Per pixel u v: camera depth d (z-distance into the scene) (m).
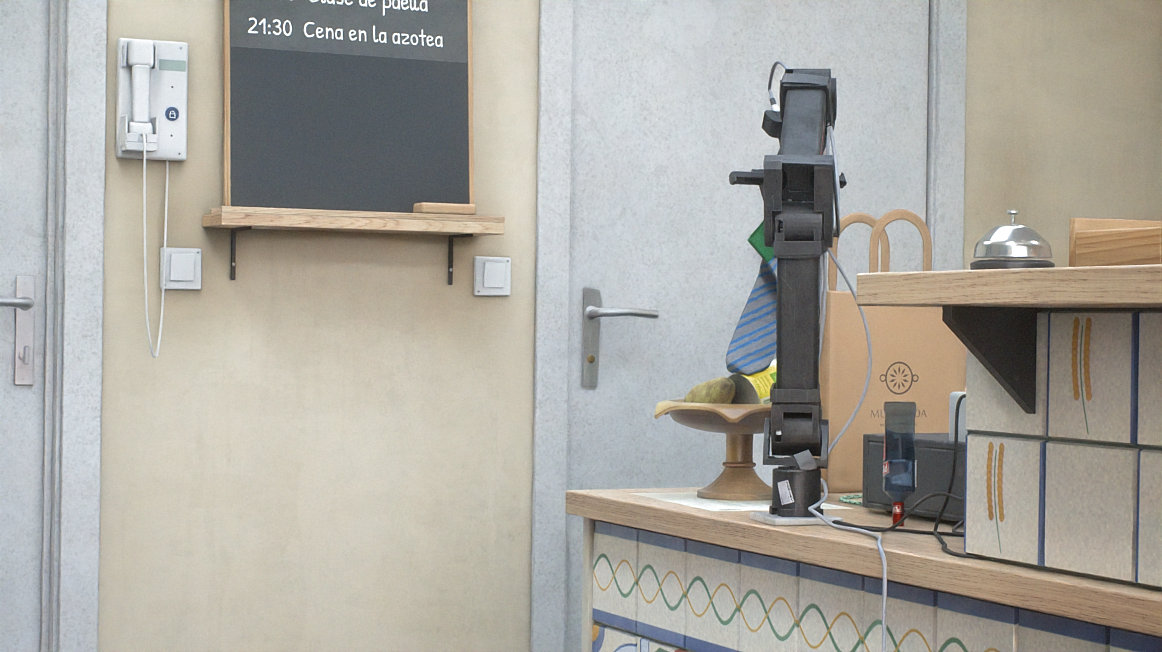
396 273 4.178
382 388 4.167
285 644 4.086
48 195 3.924
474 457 4.250
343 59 4.093
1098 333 2.116
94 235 3.914
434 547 4.215
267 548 4.071
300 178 4.043
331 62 4.082
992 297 2.064
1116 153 4.919
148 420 3.973
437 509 4.217
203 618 4.018
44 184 3.937
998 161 4.781
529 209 4.297
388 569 4.174
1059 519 2.167
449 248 4.215
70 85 3.894
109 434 3.942
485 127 4.256
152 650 3.978
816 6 4.592
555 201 4.305
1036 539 2.200
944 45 4.700
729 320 4.506
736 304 4.513
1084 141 4.881
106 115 3.937
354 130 4.094
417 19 4.162
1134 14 4.939
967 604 2.309
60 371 3.904
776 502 2.682
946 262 4.706
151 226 3.973
